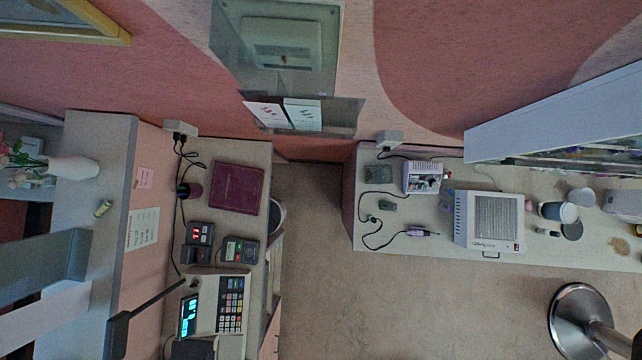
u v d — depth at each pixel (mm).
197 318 896
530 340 1700
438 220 912
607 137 317
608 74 320
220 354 923
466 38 277
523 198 831
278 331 1564
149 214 874
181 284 880
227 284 933
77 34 301
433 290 1725
